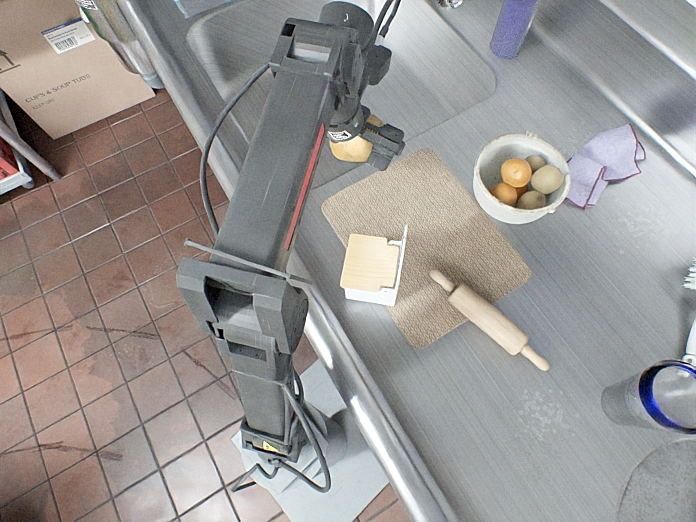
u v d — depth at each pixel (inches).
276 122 14.93
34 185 73.86
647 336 29.14
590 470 26.01
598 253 31.53
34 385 61.06
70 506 55.15
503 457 26.31
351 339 29.17
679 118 32.96
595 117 36.36
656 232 32.16
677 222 32.48
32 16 61.05
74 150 76.66
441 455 26.37
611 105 36.82
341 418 58.59
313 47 15.66
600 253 31.52
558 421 27.09
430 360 28.60
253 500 55.30
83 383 61.07
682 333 29.21
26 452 57.60
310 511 54.34
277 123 14.91
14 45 62.68
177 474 56.52
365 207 32.93
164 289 66.45
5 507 55.14
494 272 30.82
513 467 26.09
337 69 15.77
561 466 26.10
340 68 15.75
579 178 33.75
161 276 67.28
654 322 29.51
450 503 25.37
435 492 25.51
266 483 26.85
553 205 28.60
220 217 71.28
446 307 29.83
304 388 60.14
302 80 15.39
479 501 25.40
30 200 72.72
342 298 30.29
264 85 48.93
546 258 31.39
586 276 30.84
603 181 33.42
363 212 32.76
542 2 38.47
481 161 30.95
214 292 16.17
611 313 29.77
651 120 35.01
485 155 31.09
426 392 27.81
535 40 39.86
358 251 28.31
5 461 57.19
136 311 65.11
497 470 26.03
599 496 25.47
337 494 55.06
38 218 71.37
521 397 27.66
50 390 60.72
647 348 28.83
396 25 48.89
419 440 26.70
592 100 37.08
